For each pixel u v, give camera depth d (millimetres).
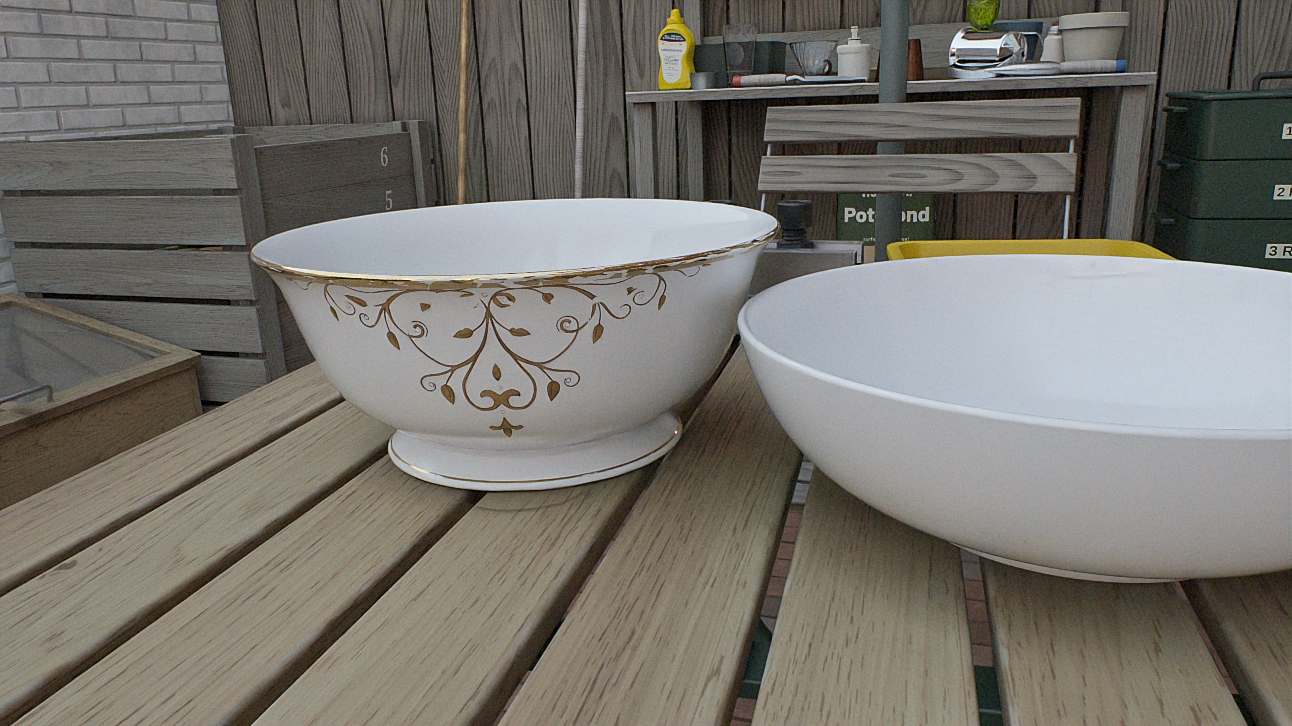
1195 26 2328
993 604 312
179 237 2297
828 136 1252
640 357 377
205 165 2217
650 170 2301
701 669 281
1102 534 263
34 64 2543
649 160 2295
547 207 560
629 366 376
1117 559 272
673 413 483
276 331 2360
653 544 359
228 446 478
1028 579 324
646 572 338
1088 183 2447
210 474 453
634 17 2735
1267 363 411
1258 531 252
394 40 2981
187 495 420
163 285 2352
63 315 2359
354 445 473
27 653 302
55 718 269
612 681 276
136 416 2151
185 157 2228
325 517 392
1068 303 471
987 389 456
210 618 318
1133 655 280
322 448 470
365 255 507
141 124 2884
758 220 469
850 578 329
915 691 267
